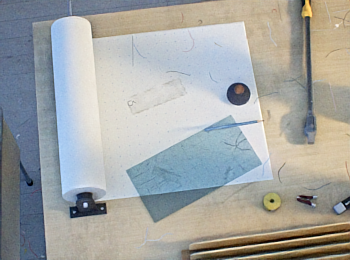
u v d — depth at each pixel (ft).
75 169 5.867
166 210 6.132
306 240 5.828
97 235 6.058
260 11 6.842
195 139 6.367
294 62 6.638
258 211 6.120
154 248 6.012
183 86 6.558
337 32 6.751
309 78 6.481
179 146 6.344
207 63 6.641
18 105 9.774
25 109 9.751
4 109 9.755
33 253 9.021
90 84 6.211
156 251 6.003
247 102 6.493
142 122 6.432
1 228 6.765
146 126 6.417
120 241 6.037
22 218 9.190
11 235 7.313
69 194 5.911
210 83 6.566
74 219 6.111
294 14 6.827
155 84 6.568
